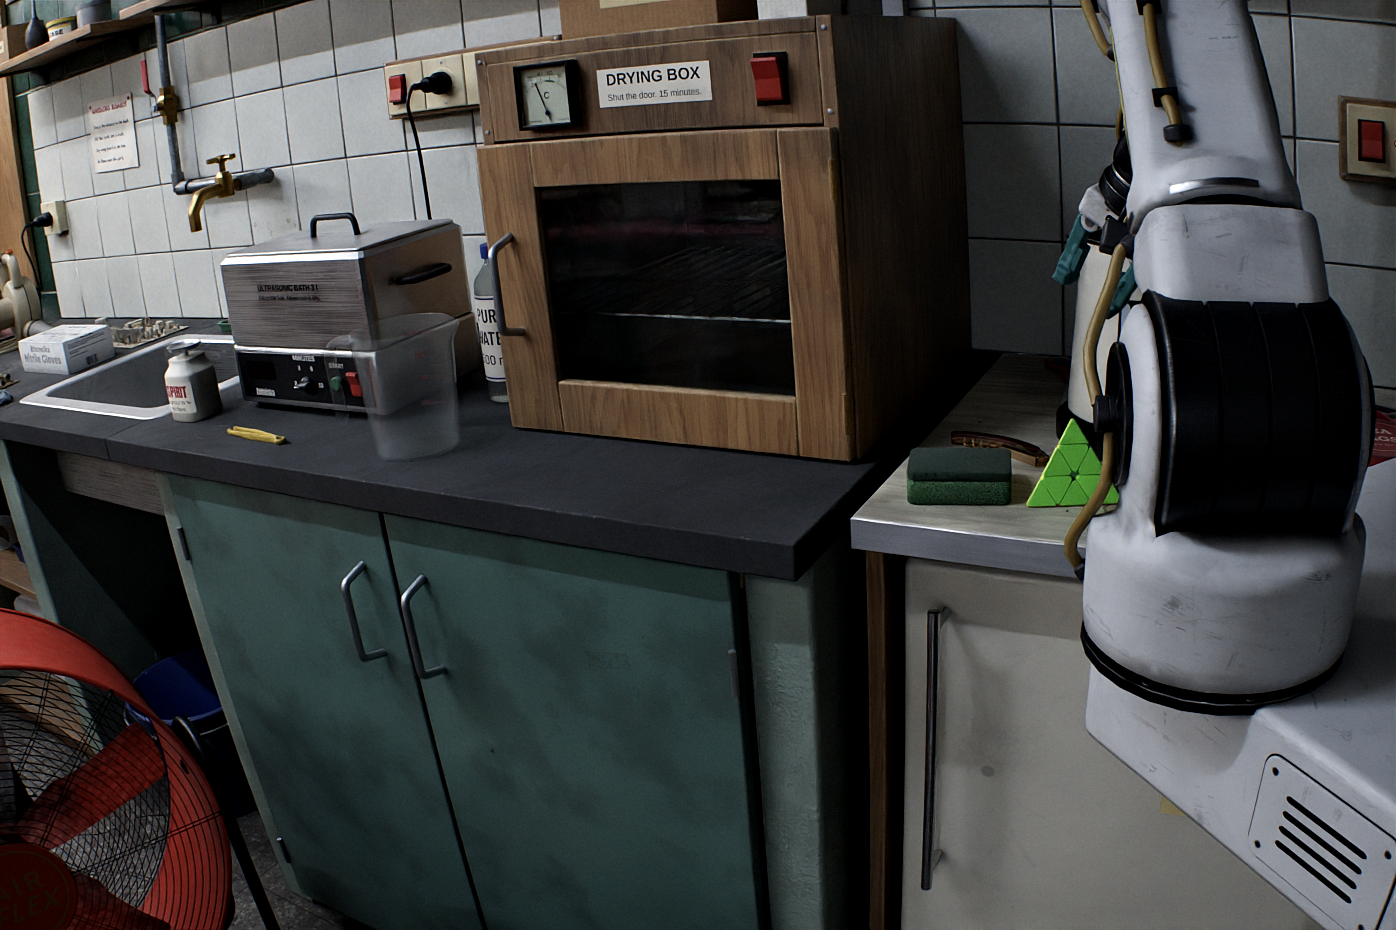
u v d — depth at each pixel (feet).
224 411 4.998
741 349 4.892
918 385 4.193
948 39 4.219
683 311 5.259
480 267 5.943
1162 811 3.273
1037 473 3.474
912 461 3.379
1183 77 1.490
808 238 3.447
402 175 5.977
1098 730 1.741
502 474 3.877
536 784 4.203
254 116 6.388
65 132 7.493
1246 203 1.377
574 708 3.932
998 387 4.303
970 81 4.370
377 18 5.672
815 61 3.276
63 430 5.038
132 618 6.740
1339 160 3.714
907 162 3.881
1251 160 1.379
